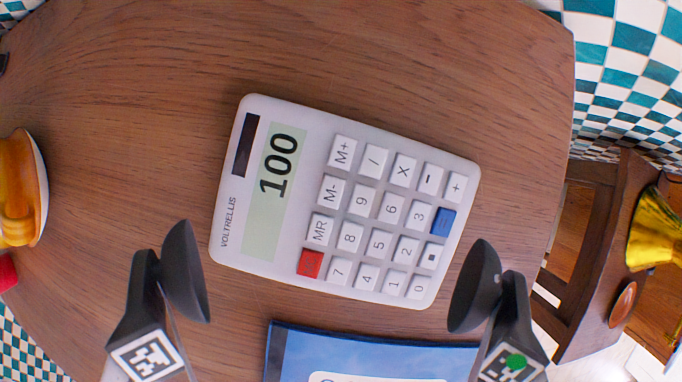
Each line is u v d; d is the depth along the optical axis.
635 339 0.334
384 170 0.142
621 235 0.321
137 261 0.073
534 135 0.156
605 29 0.124
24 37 0.125
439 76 0.150
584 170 0.446
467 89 0.151
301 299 0.169
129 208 0.158
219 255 0.143
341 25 0.145
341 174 0.141
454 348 0.170
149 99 0.148
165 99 0.149
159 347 0.057
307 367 0.170
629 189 0.309
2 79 0.129
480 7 0.143
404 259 0.148
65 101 0.145
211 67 0.147
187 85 0.148
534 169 0.159
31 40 0.128
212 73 0.147
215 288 0.167
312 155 0.138
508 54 0.148
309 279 0.149
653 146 0.282
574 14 0.133
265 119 0.133
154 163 0.154
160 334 0.058
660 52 0.086
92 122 0.149
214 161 0.155
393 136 0.140
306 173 0.139
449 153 0.145
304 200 0.141
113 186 0.156
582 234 0.704
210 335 0.173
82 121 0.148
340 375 0.171
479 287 0.078
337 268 0.146
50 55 0.136
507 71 0.149
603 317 0.349
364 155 0.138
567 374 1.114
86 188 0.156
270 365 0.169
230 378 0.180
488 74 0.150
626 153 0.310
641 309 0.359
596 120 0.334
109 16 0.136
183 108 0.150
